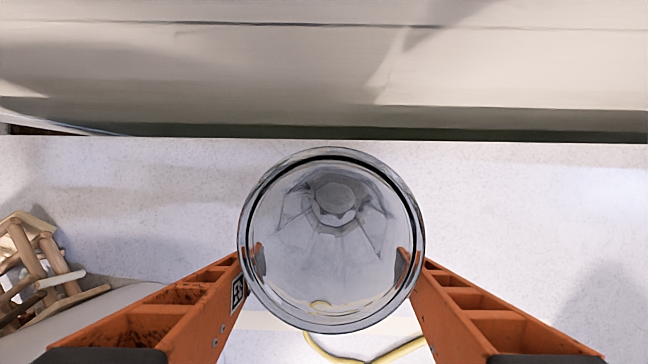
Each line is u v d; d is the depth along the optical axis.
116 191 0.325
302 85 0.301
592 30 0.173
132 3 0.154
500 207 0.309
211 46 0.211
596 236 0.306
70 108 0.461
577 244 0.307
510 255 0.310
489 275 0.312
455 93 0.307
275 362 0.324
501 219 0.309
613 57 0.205
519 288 0.311
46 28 0.195
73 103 0.429
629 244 0.305
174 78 0.279
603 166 0.304
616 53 0.199
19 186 0.329
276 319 0.322
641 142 0.587
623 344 0.308
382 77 0.257
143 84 0.317
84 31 0.197
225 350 0.325
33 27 0.194
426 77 0.253
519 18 0.155
